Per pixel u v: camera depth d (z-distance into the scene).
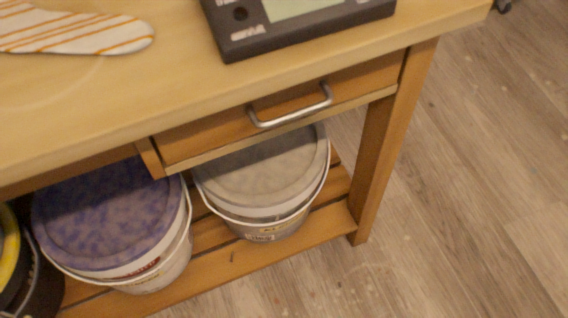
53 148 0.448
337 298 1.168
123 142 0.478
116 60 0.500
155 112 0.465
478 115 1.429
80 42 0.504
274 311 1.156
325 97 0.619
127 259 0.805
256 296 1.175
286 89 0.571
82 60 0.501
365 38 0.508
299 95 0.592
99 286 1.053
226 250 1.088
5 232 0.834
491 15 1.635
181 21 0.527
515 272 1.190
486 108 1.442
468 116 1.428
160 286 1.025
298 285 1.187
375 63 0.601
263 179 0.886
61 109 0.470
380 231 1.252
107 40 0.504
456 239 1.237
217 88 0.479
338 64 0.515
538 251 1.216
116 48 0.498
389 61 0.610
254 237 1.052
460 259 1.210
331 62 0.507
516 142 1.380
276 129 0.635
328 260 1.216
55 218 0.856
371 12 0.502
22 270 0.842
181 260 1.016
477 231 1.246
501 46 1.564
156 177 0.614
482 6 0.534
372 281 1.187
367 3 0.497
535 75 1.501
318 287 1.183
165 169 0.607
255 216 0.896
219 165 0.903
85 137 0.453
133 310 1.025
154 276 0.953
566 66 1.516
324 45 0.504
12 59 0.504
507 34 1.590
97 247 0.826
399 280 1.187
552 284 1.173
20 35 0.511
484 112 1.434
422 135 1.398
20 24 0.519
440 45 1.572
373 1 0.498
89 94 0.478
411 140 1.391
